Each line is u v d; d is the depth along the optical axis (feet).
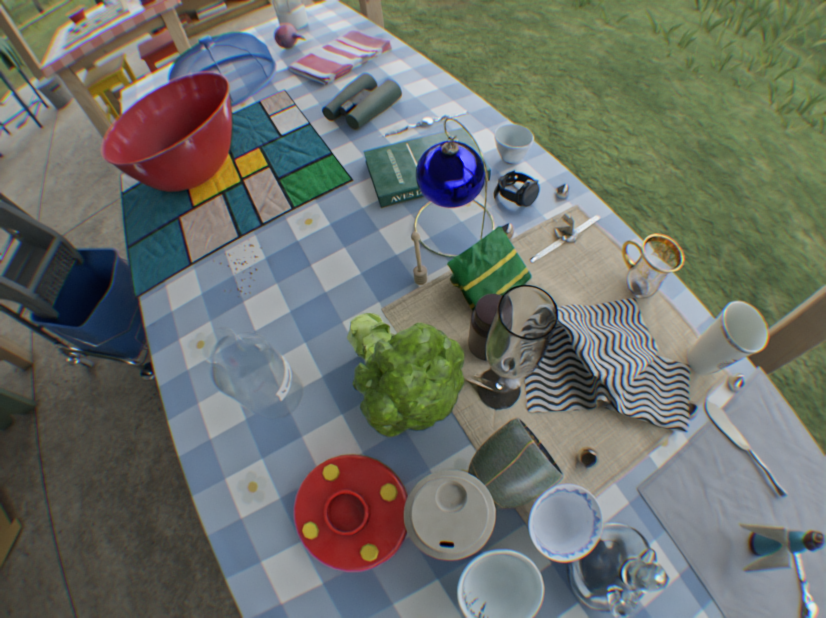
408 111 2.671
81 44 4.598
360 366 1.428
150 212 2.394
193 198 2.412
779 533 1.124
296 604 1.357
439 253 2.072
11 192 6.832
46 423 4.225
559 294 1.900
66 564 3.380
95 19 5.066
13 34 6.632
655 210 5.413
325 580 1.403
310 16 3.670
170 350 1.907
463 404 1.713
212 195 2.407
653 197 5.533
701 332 1.797
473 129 2.542
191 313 2.003
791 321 2.390
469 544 1.135
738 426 1.562
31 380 4.536
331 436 1.680
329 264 2.091
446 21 8.452
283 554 1.453
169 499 3.802
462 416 1.689
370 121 2.640
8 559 3.326
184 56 2.754
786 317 2.576
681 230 5.229
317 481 1.514
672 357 1.747
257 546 1.468
